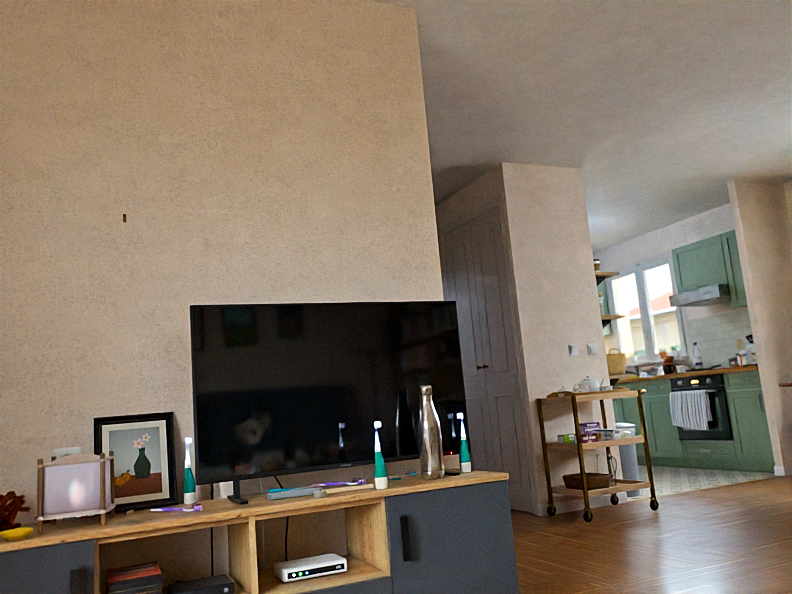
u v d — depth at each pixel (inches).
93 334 88.68
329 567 82.65
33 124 90.40
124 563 85.42
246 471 85.24
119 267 91.41
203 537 89.55
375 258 106.63
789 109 177.82
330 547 95.84
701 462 254.42
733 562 120.50
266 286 98.90
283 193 102.51
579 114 169.04
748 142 199.78
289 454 87.73
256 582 75.99
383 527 82.86
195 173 97.76
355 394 92.70
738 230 234.38
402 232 109.35
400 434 94.25
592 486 173.08
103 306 89.76
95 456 76.48
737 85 160.54
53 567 68.01
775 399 224.71
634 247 312.54
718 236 254.99
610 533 153.04
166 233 94.64
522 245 195.70
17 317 85.60
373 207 108.09
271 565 92.28
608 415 196.94
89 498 73.67
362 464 91.37
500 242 199.29
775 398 224.80
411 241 109.70
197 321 86.15
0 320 84.82
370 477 99.96
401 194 110.52
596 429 184.13
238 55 103.63
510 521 88.94
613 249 325.02
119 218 92.54
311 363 91.04
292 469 87.57
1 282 85.60
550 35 130.90
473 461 215.00
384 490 82.79
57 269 88.38
